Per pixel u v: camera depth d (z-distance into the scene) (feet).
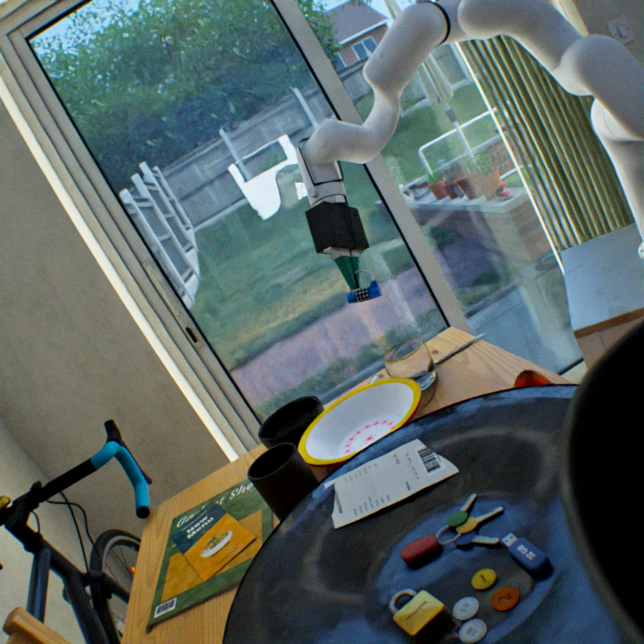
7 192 4.582
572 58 2.555
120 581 5.355
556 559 1.464
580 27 5.034
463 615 1.456
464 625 1.422
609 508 0.602
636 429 0.687
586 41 2.484
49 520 4.841
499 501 1.821
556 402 1.959
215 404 5.679
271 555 2.015
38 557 3.056
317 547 1.999
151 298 5.361
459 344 3.410
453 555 1.706
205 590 2.368
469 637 1.376
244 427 5.775
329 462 2.586
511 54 5.053
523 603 1.390
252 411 5.791
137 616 2.451
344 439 3.027
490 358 3.028
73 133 4.942
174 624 2.261
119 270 5.221
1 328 4.827
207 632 2.109
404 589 1.635
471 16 2.671
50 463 5.166
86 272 4.839
